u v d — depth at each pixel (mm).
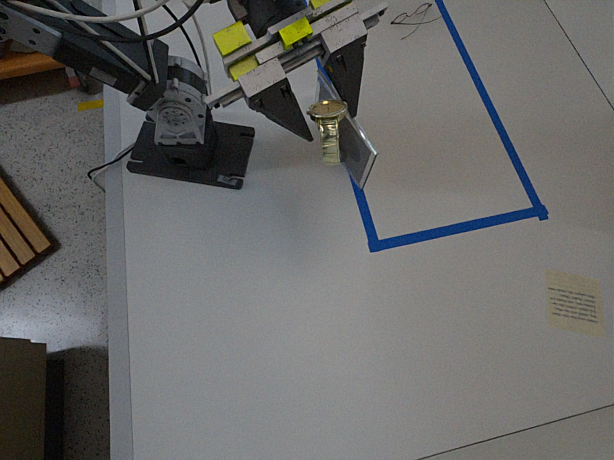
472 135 689
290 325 548
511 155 675
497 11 816
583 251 610
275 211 616
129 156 645
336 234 605
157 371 518
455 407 515
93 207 1546
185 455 482
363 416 507
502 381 530
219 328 543
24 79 1779
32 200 1547
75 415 1259
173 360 524
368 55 753
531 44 782
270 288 568
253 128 664
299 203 623
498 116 707
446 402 517
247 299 560
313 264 585
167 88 471
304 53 346
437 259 595
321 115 338
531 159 674
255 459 483
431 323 557
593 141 694
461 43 775
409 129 689
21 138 1657
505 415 514
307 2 804
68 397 1279
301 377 522
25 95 1745
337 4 331
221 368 523
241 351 532
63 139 1663
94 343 1347
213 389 512
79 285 1423
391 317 558
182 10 781
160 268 573
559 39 791
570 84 745
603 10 709
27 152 1631
